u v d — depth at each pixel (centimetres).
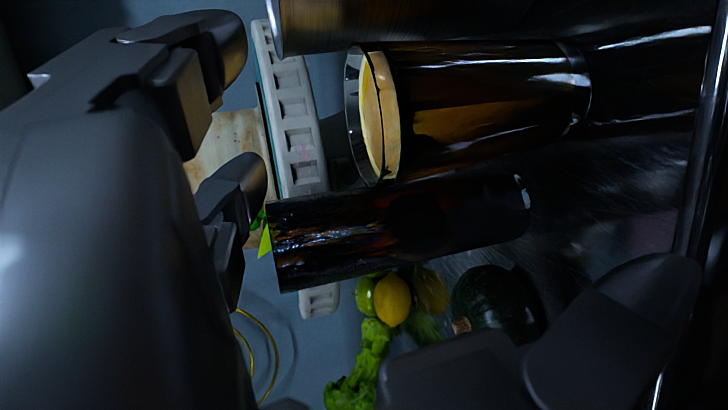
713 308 18.7
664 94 17.3
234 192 14.7
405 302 55.5
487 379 6.0
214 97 12.6
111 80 7.7
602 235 21.9
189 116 9.3
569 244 24.5
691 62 16.0
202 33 11.5
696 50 15.8
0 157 5.1
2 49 58.0
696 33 15.7
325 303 36.9
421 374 6.0
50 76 7.9
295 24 20.8
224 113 41.4
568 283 25.2
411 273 56.0
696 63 15.8
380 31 22.9
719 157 16.1
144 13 63.4
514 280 28.3
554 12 22.5
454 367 6.1
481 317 27.4
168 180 5.8
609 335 6.5
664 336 6.5
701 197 16.8
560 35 22.4
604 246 21.9
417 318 56.9
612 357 6.2
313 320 87.5
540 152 25.6
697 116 16.1
